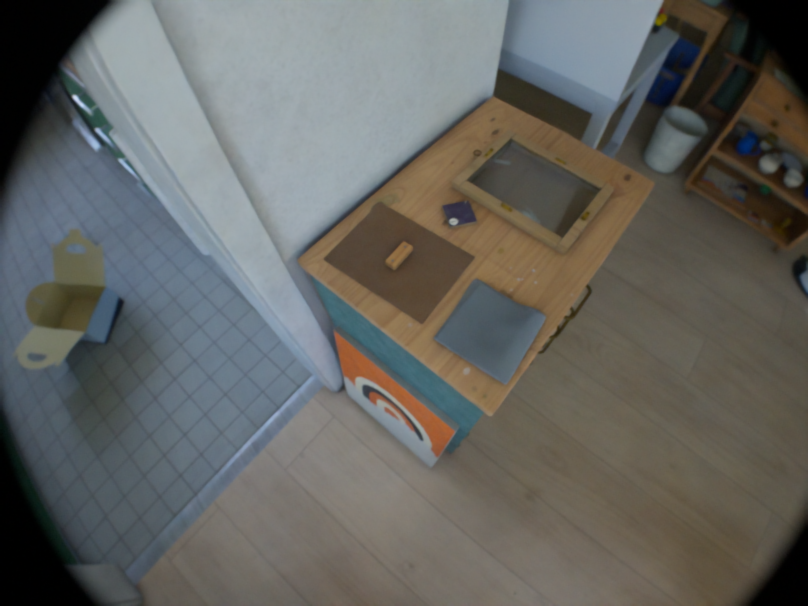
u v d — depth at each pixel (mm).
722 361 1478
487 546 1192
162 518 1202
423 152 883
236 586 1121
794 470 1270
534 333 665
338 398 1404
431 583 1142
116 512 1200
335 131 643
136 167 597
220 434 1340
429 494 1263
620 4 829
